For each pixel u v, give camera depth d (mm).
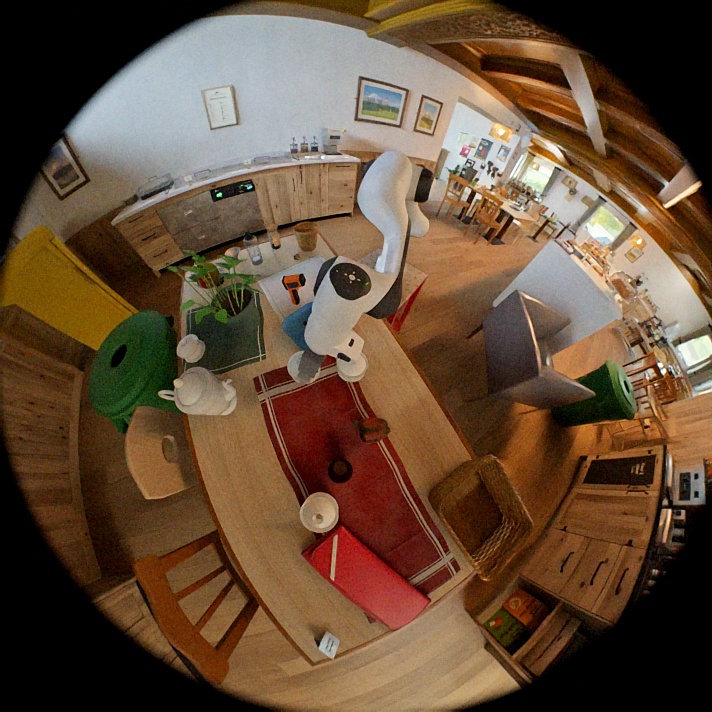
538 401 1008
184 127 833
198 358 540
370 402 578
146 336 560
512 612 447
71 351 826
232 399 461
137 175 886
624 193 1730
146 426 376
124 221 900
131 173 822
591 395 764
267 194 1667
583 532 590
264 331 642
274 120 1274
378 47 767
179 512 731
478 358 1619
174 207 1171
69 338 815
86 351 1006
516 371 918
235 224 1754
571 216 3806
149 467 321
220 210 1514
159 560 199
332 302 263
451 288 2026
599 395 950
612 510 536
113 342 501
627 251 2668
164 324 628
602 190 2493
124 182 832
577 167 2736
